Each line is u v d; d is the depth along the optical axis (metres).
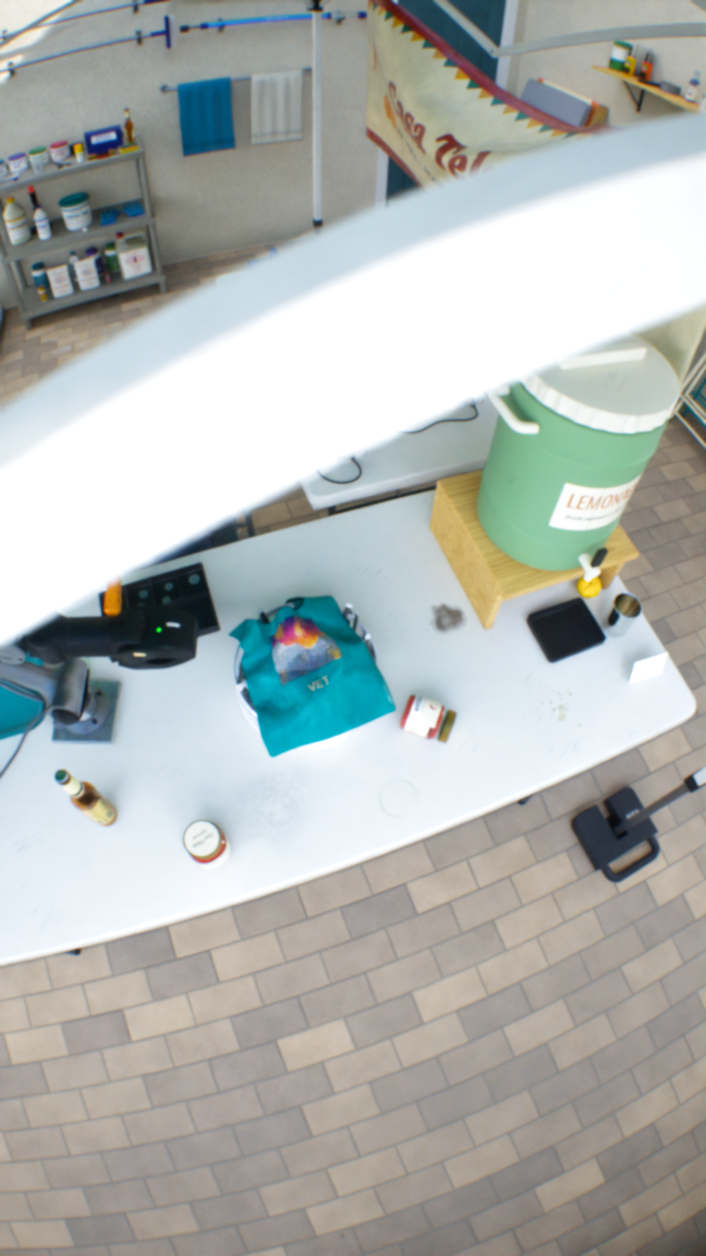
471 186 0.062
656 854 1.732
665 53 2.073
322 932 1.647
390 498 1.816
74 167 2.535
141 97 2.628
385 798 1.130
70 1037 1.432
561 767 1.167
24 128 2.499
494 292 0.067
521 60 3.016
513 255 0.063
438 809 1.121
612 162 0.059
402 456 1.599
